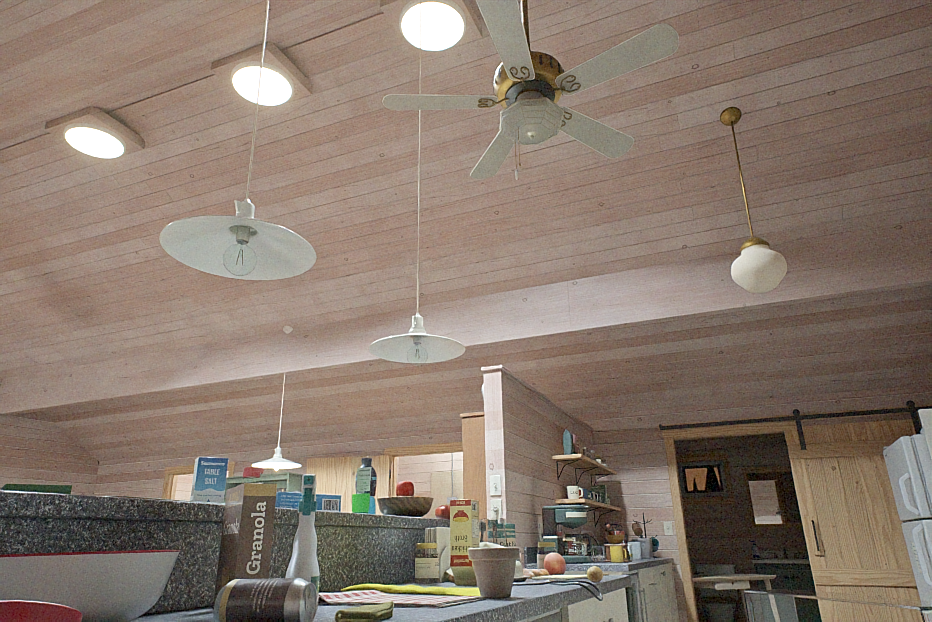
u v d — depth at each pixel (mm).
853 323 5043
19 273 6502
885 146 4106
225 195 5348
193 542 1317
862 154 4166
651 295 4958
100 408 7933
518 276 5343
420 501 2435
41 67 3827
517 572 1974
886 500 5148
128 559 804
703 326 5335
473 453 4404
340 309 6001
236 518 1194
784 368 5477
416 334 2645
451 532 1885
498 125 4480
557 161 4580
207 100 4783
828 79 3904
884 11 3626
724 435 5837
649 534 5791
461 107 2556
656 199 4636
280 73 4288
